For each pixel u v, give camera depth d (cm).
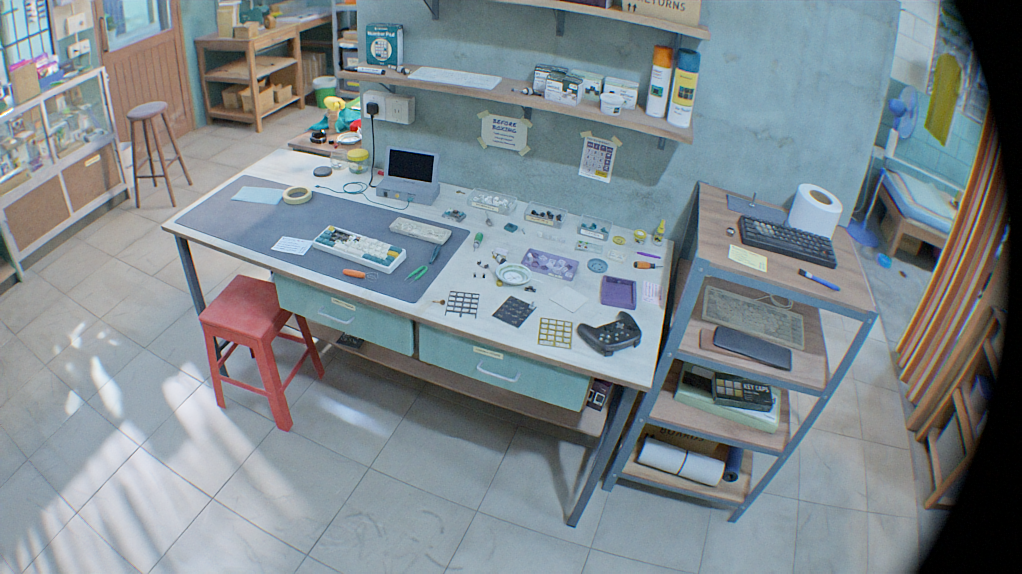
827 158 119.1
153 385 203.8
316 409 198.7
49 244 282.8
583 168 160.6
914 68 253.7
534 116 159.3
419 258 149.5
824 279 104.0
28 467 159.0
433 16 155.8
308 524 157.5
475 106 166.6
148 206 329.0
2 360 205.4
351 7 425.8
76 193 294.7
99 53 321.9
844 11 95.7
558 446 183.6
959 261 140.7
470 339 128.2
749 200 135.4
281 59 445.1
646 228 160.5
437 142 179.8
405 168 176.8
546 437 187.3
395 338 140.3
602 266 146.2
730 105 128.2
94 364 210.6
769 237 114.2
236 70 423.9
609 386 167.3
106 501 154.5
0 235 240.8
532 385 126.9
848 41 99.3
